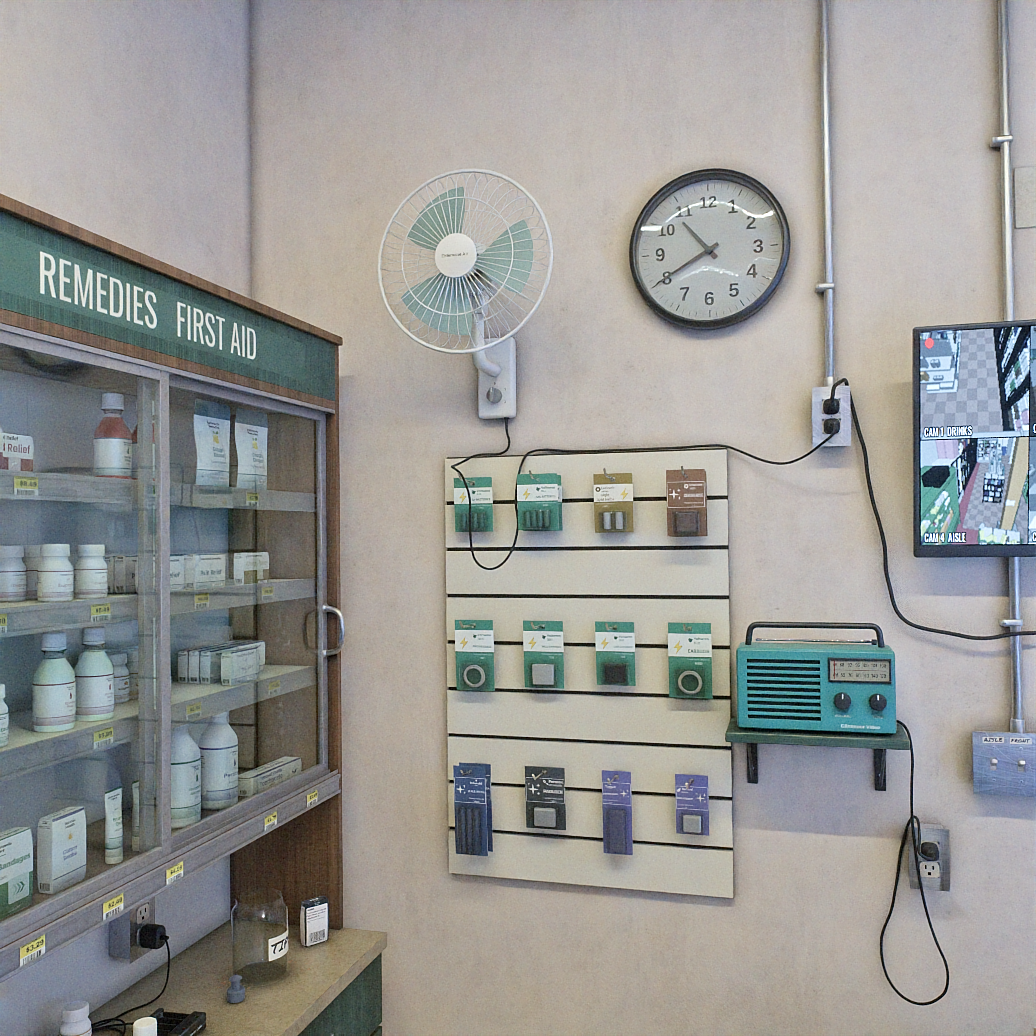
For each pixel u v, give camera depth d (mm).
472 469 2119
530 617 2079
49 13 1686
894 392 1906
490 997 2111
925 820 1880
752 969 1963
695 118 2018
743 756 1974
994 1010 1842
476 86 2150
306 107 2262
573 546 2057
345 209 2231
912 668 1890
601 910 2048
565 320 2087
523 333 2112
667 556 2002
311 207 2255
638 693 2026
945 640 1874
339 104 2239
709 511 1980
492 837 2063
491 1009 2110
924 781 1881
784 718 1816
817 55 1954
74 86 1742
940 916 1870
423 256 1976
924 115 1898
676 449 2019
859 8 1934
